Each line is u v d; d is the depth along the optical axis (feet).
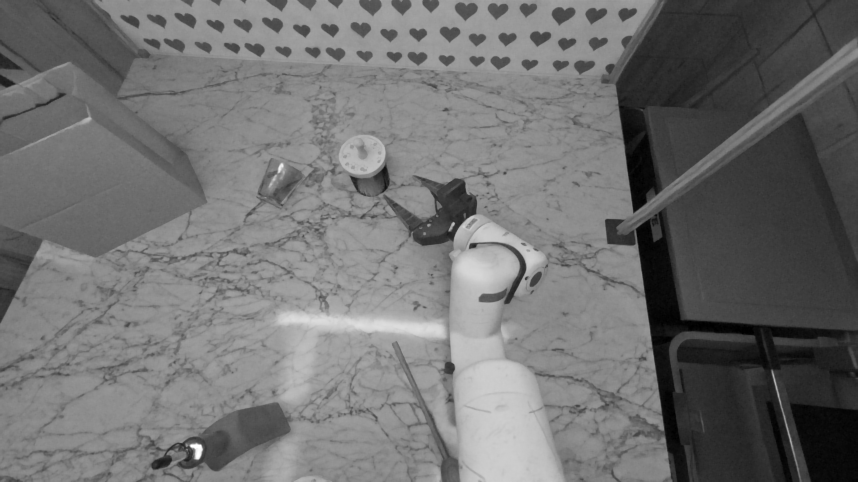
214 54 3.333
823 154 3.351
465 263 1.439
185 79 3.274
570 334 2.446
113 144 2.073
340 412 2.275
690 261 2.976
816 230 3.057
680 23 4.595
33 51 5.773
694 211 3.124
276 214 2.779
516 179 2.888
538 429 0.966
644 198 3.670
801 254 2.979
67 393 2.319
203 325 2.473
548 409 2.279
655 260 3.411
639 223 2.454
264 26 3.010
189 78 3.278
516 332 2.452
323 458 2.183
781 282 2.893
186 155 2.959
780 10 3.893
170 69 3.317
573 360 2.385
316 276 2.598
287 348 2.417
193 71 3.308
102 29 4.475
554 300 2.531
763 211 3.123
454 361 1.511
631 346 2.417
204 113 3.134
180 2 2.860
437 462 2.174
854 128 3.108
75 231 2.387
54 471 2.163
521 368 1.113
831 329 2.792
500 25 2.842
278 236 2.712
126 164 2.210
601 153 2.976
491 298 1.446
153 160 2.321
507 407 0.995
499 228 1.754
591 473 2.153
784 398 2.496
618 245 2.681
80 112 2.258
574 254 2.656
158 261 2.642
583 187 2.860
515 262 1.521
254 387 2.329
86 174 2.115
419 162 2.948
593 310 2.505
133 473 2.158
